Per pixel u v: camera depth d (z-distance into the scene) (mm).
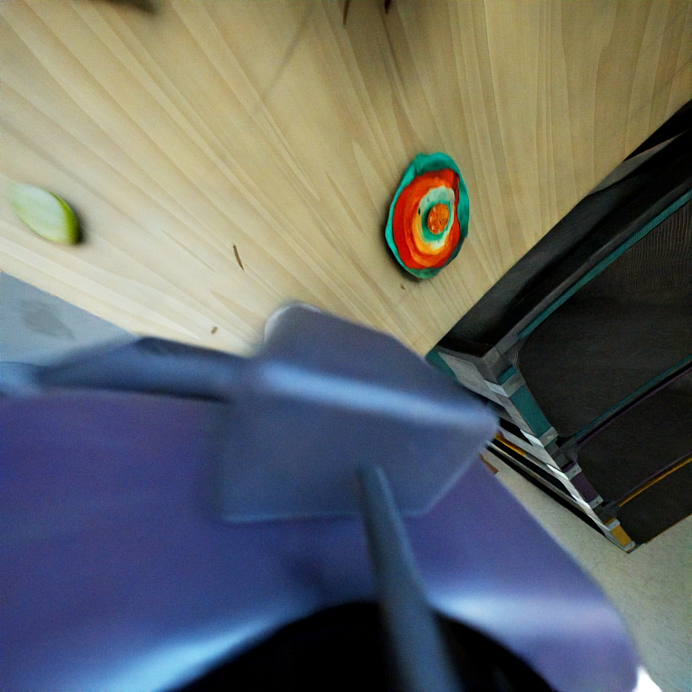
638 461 545
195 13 129
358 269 194
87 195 136
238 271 166
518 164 209
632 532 687
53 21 121
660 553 687
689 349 382
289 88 145
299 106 148
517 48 180
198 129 139
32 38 121
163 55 130
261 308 180
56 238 132
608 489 541
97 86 127
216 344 179
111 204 139
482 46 172
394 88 161
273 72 141
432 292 228
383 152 170
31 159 129
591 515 586
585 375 430
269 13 136
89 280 147
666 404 574
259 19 135
